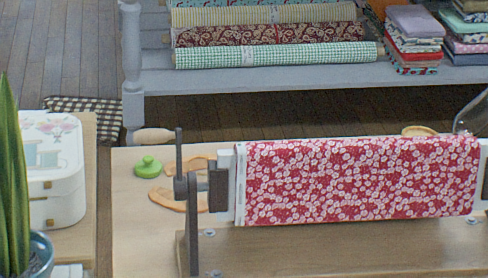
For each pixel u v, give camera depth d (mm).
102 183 3260
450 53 3577
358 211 1631
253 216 1613
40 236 1402
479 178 1642
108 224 3046
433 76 3463
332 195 1611
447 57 3615
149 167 1918
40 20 4544
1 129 1241
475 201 1663
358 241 1702
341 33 3670
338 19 3841
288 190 1598
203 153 1998
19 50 4233
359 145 1585
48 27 4468
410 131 2031
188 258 1633
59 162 1620
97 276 2814
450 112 3748
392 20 3527
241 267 1631
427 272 1634
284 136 3560
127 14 3188
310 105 3785
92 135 1914
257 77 3439
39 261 1382
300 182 1593
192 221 1591
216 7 3810
